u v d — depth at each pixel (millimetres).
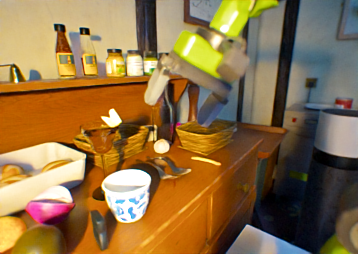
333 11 1703
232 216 735
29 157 583
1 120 537
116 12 797
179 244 457
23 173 515
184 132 709
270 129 1358
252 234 591
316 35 1805
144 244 351
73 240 356
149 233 372
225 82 313
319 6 1747
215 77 302
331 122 1010
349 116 970
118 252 333
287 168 1754
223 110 1716
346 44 1705
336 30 1721
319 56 1828
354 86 1738
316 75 1874
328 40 1766
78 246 344
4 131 545
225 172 593
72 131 692
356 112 1084
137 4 856
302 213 1242
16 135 568
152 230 379
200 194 490
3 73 560
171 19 1046
